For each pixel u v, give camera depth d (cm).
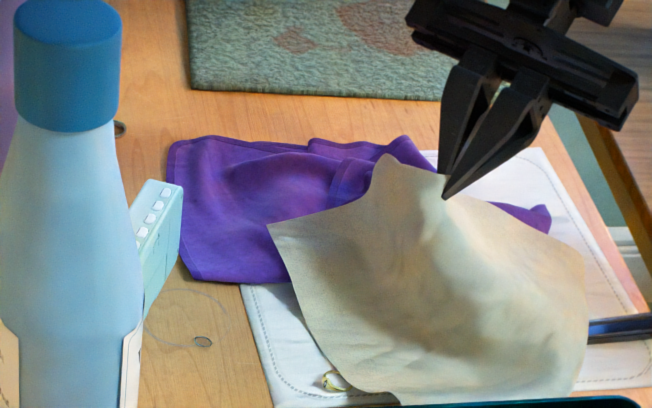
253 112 109.7
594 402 84.2
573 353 88.3
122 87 110.4
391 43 119.0
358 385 87.1
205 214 98.6
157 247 88.3
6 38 81.5
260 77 112.6
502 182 105.9
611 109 84.3
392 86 113.6
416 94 113.1
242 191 101.0
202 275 93.3
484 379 88.9
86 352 68.3
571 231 102.2
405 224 88.5
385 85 113.6
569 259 96.5
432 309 90.0
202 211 98.9
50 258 65.7
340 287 93.3
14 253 66.7
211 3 120.6
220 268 93.7
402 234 89.2
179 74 112.7
